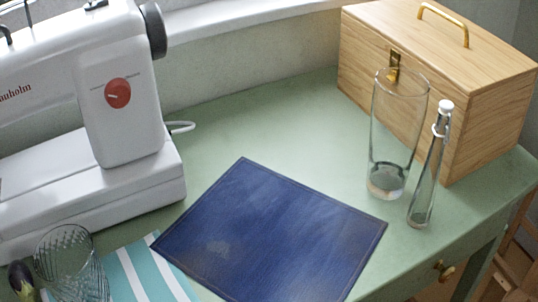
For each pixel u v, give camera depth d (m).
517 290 1.255
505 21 1.172
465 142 0.592
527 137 1.310
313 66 0.913
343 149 0.709
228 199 0.625
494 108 0.586
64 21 0.470
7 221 0.488
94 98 0.486
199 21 0.717
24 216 0.496
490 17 1.122
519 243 1.443
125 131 0.533
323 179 0.656
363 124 0.760
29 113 0.460
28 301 0.457
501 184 0.635
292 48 0.861
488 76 0.561
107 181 0.548
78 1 0.666
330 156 0.696
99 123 0.507
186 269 0.531
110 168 0.567
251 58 0.828
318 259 0.541
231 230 0.581
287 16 0.771
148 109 0.533
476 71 0.571
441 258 0.627
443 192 0.627
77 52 0.452
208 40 0.761
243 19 0.732
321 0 0.788
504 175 0.651
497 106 0.588
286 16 0.770
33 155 0.594
